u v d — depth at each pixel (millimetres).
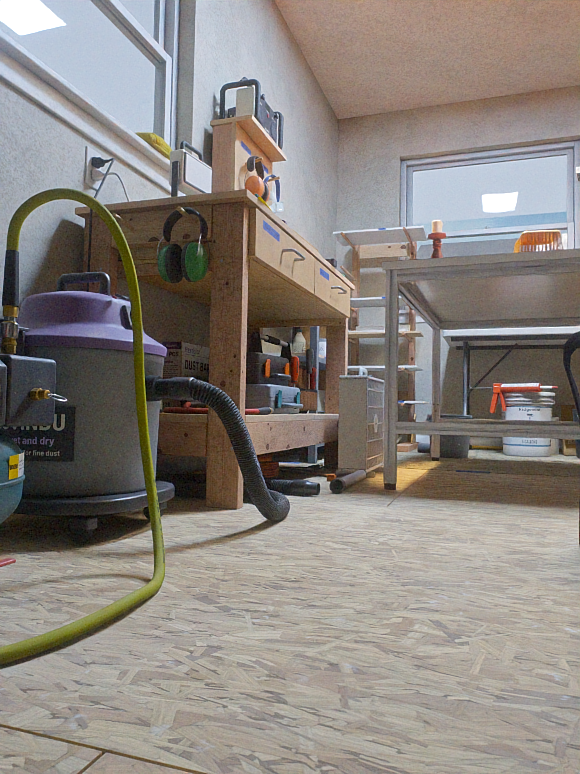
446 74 3899
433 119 4296
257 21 2994
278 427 1779
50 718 487
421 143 4316
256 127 2458
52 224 1614
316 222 3994
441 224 2418
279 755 441
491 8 3253
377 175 4410
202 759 434
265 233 1626
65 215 1663
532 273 1809
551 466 2875
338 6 3261
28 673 567
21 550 1041
